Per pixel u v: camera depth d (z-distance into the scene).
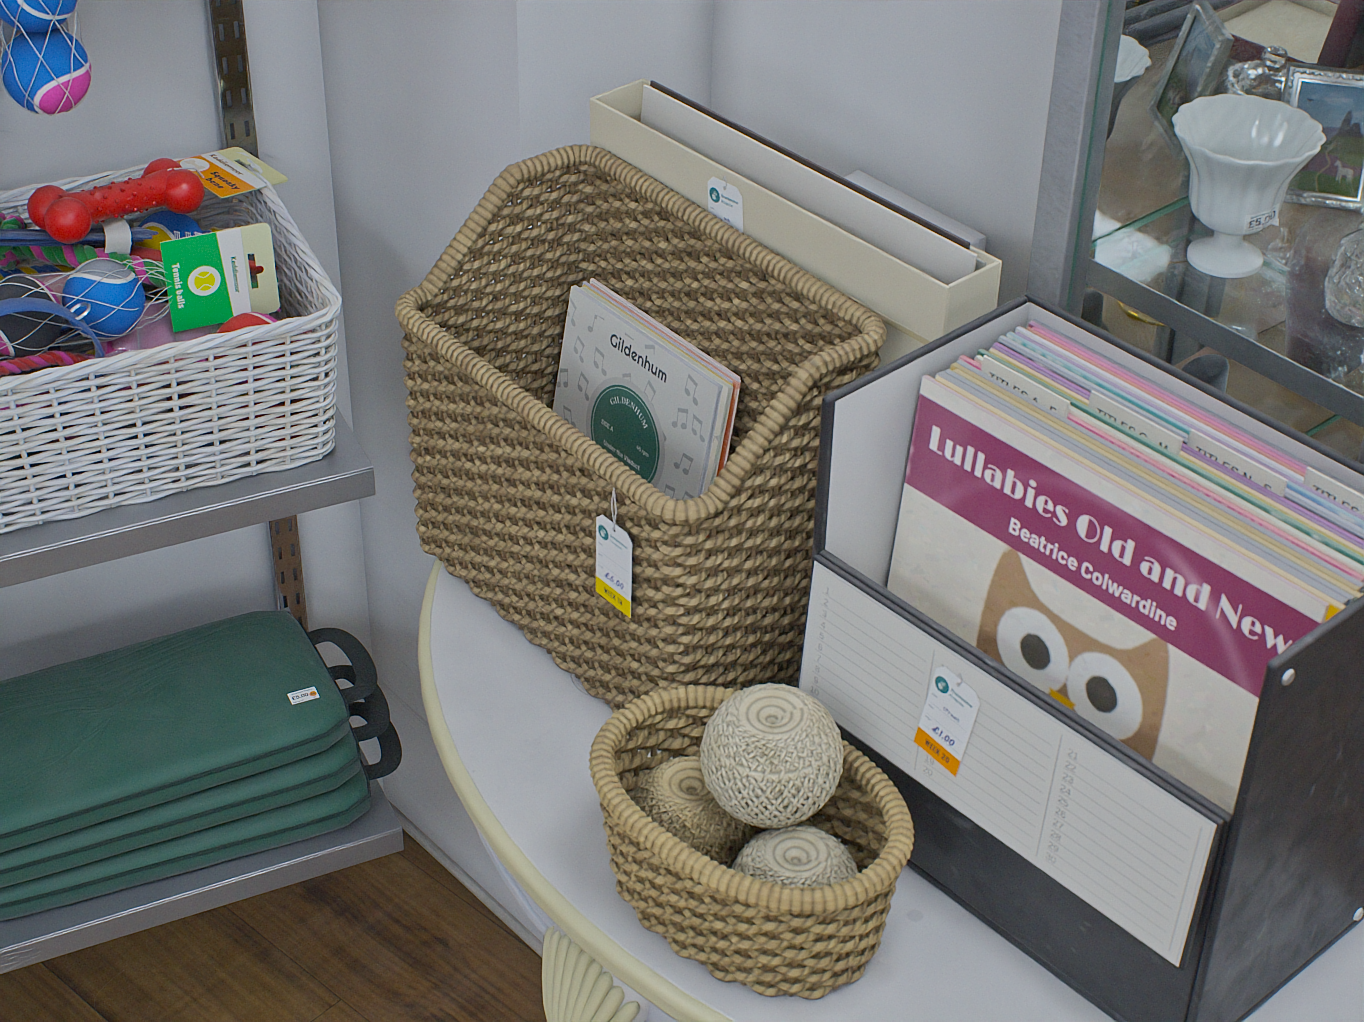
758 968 1.443
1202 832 1.299
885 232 1.604
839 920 1.407
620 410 1.784
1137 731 1.422
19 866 1.971
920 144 1.792
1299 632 1.301
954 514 1.484
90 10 1.925
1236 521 1.344
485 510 1.719
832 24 1.817
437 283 1.720
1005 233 1.757
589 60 1.855
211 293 1.806
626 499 1.539
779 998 1.458
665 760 1.553
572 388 1.826
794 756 1.421
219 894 2.059
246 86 2.011
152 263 1.883
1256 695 1.340
